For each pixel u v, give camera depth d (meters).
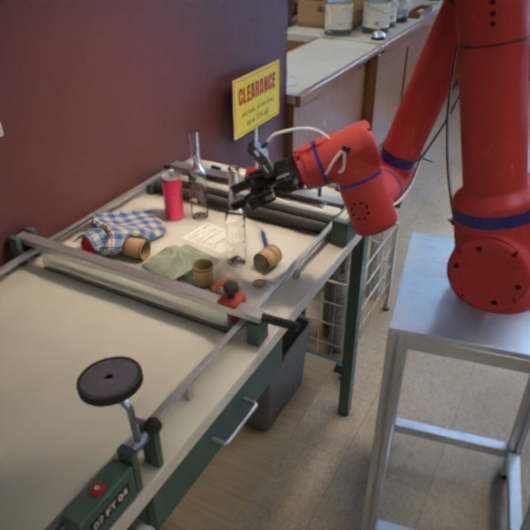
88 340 1.262
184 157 2.079
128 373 0.884
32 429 1.057
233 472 1.750
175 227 1.675
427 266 1.547
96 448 1.021
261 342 1.248
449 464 2.088
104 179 1.744
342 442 2.170
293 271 1.419
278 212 1.671
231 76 2.215
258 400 1.794
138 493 0.946
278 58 2.506
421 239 1.664
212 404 1.108
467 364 2.522
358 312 2.007
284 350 2.045
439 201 3.810
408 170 1.341
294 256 1.546
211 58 2.070
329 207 1.779
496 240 1.111
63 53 1.492
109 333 1.281
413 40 4.102
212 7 1.999
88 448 1.021
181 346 1.246
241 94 2.194
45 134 1.507
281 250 1.571
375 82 3.624
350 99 3.498
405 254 3.267
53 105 1.506
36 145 1.490
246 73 2.306
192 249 1.565
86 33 1.541
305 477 2.042
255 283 1.439
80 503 0.851
